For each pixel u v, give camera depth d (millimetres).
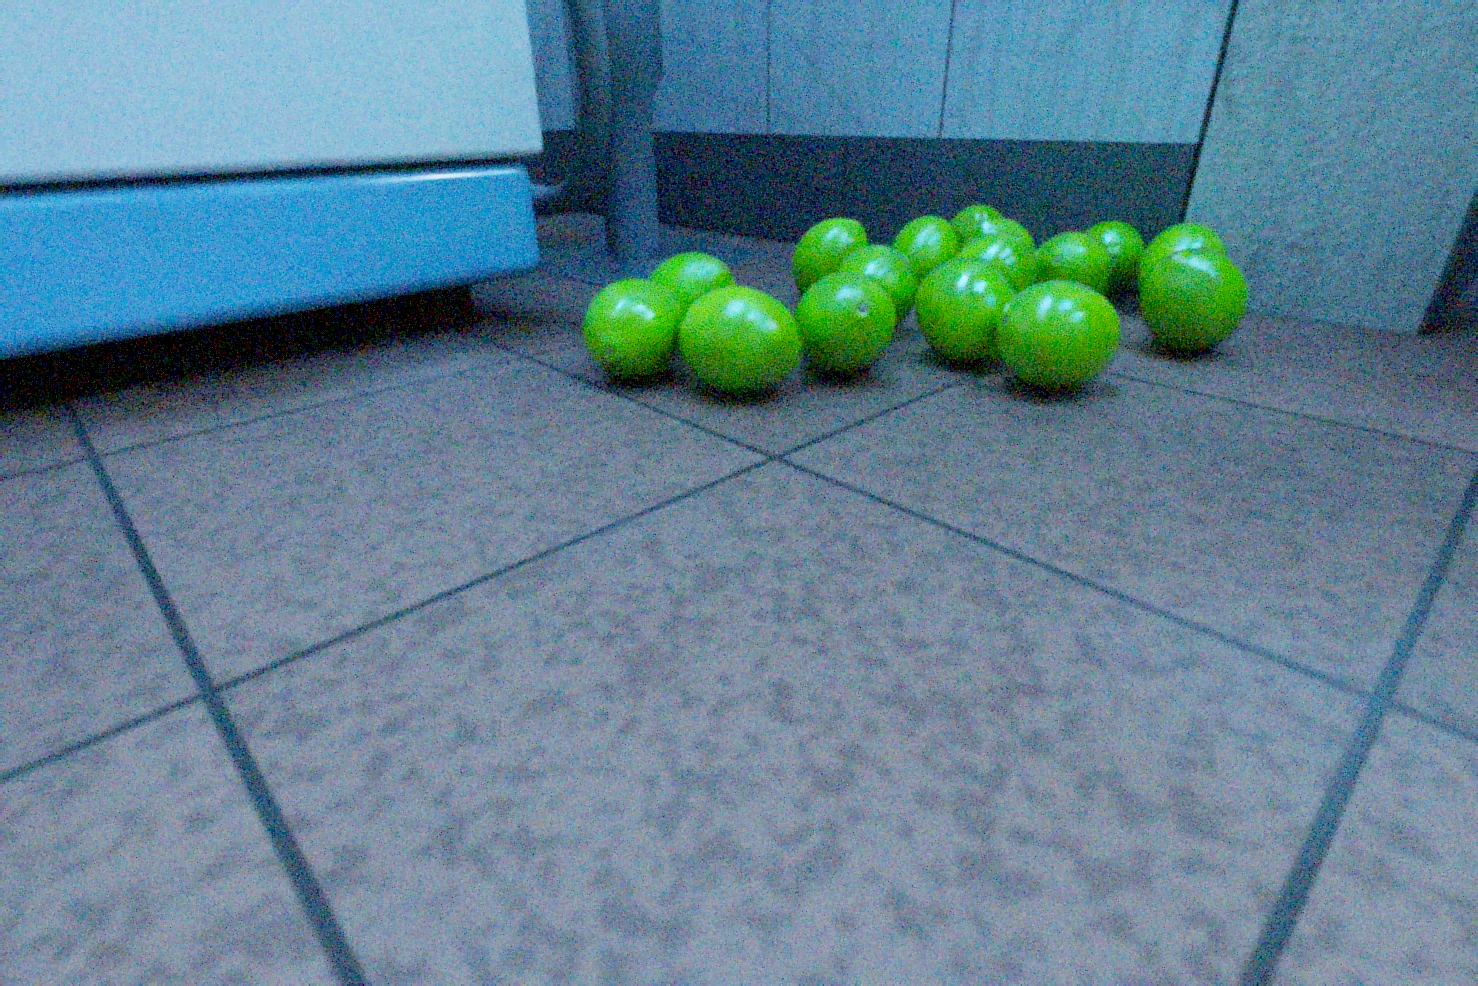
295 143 368
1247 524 255
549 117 953
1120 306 527
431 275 439
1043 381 359
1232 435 323
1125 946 128
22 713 181
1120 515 262
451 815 154
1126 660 194
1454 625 205
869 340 365
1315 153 461
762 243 782
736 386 356
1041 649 198
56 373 416
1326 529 252
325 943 130
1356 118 443
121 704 183
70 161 316
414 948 129
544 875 141
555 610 216
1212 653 196
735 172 807
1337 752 166
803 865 143
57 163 314
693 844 147
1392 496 272
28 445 327
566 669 193
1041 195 586
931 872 141
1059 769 163
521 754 168
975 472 294
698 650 199
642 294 368
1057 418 343
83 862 145
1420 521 255
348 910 136
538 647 201
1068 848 145
